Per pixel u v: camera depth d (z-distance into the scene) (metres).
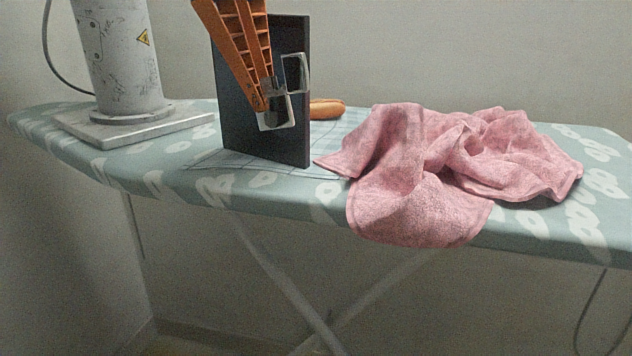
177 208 1.014
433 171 0.392
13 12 0.715
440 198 0.337
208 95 0.843
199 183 0.405
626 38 0.611
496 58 0.670
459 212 0.336
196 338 1.227
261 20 0.374
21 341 0.807
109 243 1.023
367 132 0.390
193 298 1.160
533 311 0.881
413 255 0.639
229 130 0.473
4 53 0.707
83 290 0.955
